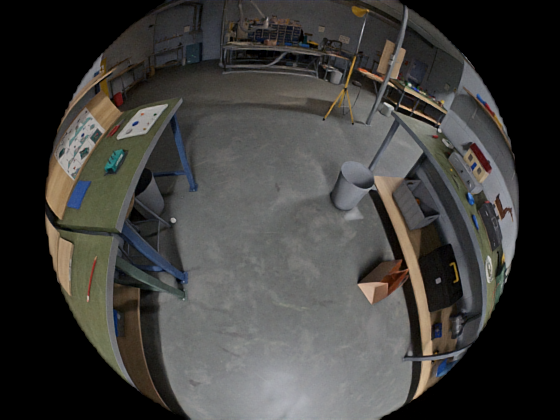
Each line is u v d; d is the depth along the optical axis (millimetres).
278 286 1200
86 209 408
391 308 1145
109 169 523
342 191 1465
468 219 593
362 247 1445
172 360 740
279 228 1460
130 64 2768
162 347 781
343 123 2617
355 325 1067
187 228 1347
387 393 633
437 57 2831
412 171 1708
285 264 1299
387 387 685
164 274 1106
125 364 417
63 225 334
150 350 729
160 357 722
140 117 762
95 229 399
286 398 697
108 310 269
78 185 440
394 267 1189
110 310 278
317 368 865
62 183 351
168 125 2130
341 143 2261
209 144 1942
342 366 872
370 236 1516
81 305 209
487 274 398
